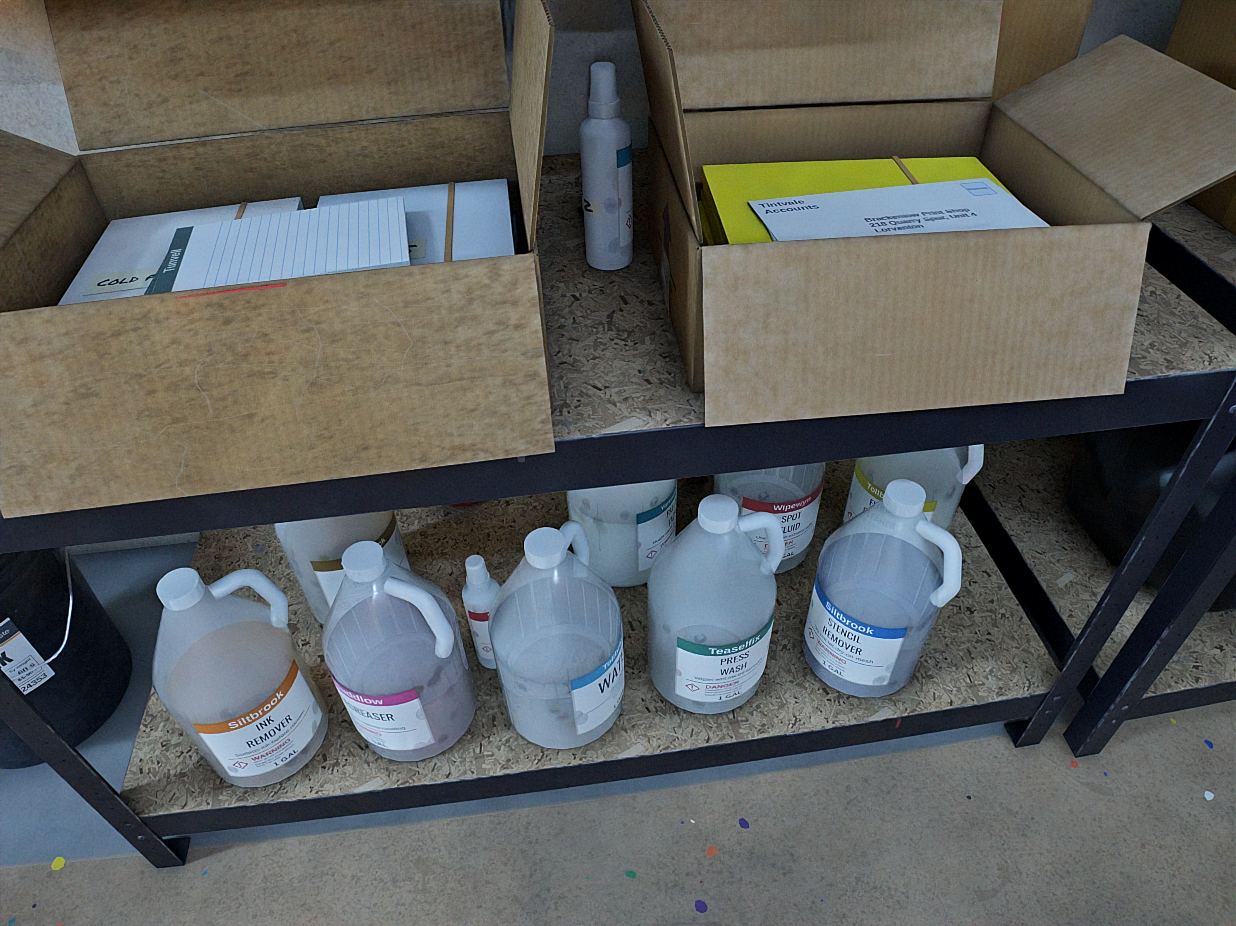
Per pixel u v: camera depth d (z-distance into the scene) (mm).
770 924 968
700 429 648
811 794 1089
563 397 674
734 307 602
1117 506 1126
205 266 654
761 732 1009
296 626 1144
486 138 792
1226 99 640
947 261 603
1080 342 636
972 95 808
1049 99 761
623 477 672
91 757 1144
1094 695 1059
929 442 694
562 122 1056
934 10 768
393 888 1008
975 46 786
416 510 1311
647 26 602
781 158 830
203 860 1034
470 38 754
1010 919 960
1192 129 639
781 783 1102
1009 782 1091
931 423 679
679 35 760
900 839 1040
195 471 584
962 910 971
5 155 682
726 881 1008
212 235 696
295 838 1057
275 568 1225
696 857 1031
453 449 605
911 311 615
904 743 1141
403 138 779
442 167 804
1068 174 700
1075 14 808
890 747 1137
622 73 1025
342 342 564
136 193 770
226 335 552
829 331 616
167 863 1019
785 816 1068
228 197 789
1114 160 665
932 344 626
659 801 1088
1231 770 1087
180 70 729
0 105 937
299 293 548
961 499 1379
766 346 616
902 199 728
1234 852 1004
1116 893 976
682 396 671
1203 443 743
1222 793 1063
